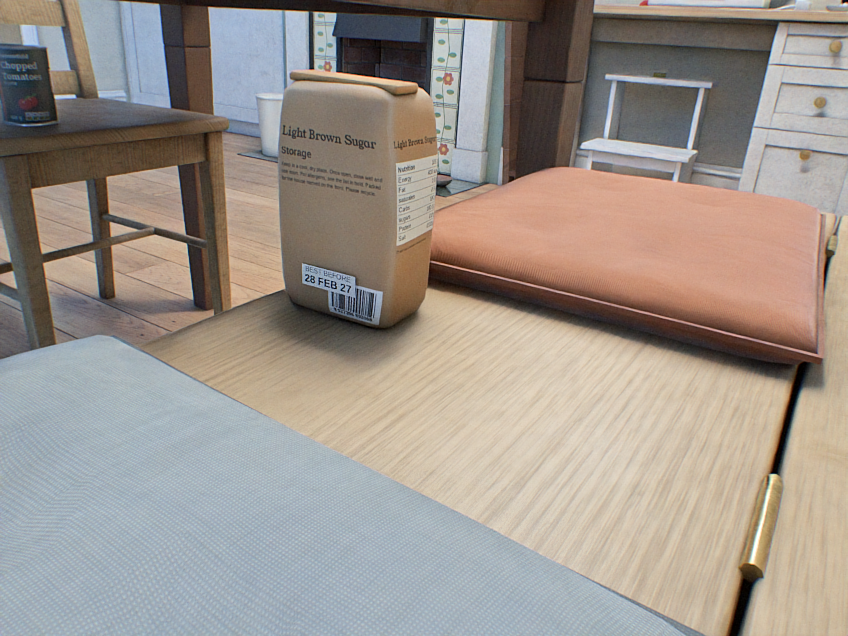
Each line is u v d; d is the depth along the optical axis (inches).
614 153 97.73
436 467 10.34
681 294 14.96
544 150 35.84
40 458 8.14
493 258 17.05
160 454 8.12
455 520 7.51
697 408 12.49
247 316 15.24
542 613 6.26
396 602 6.18
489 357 13.99
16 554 6.62
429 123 14.03
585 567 8.55
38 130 36.77
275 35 132.17
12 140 34.38
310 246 14.72
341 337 14.48
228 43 140.37
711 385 13.38
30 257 37.17
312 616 6.01
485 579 6.59
